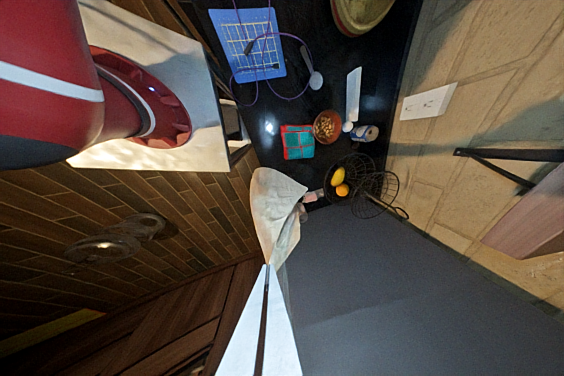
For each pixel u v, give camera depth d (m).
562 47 0.275
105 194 1.232
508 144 0.328
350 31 0.409
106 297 1.707
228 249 1.877
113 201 1.267
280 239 0.200
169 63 0.362
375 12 0.432
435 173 0.455
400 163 0.561
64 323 1.712
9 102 0.137
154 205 1.358
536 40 0.289
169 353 1.272
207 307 1.476
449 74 0.376
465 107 0.362
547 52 0.283
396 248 0.501
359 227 0.621
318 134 0.542
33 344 1.727
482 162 0.316
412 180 0.537
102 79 0.273
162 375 1.224
